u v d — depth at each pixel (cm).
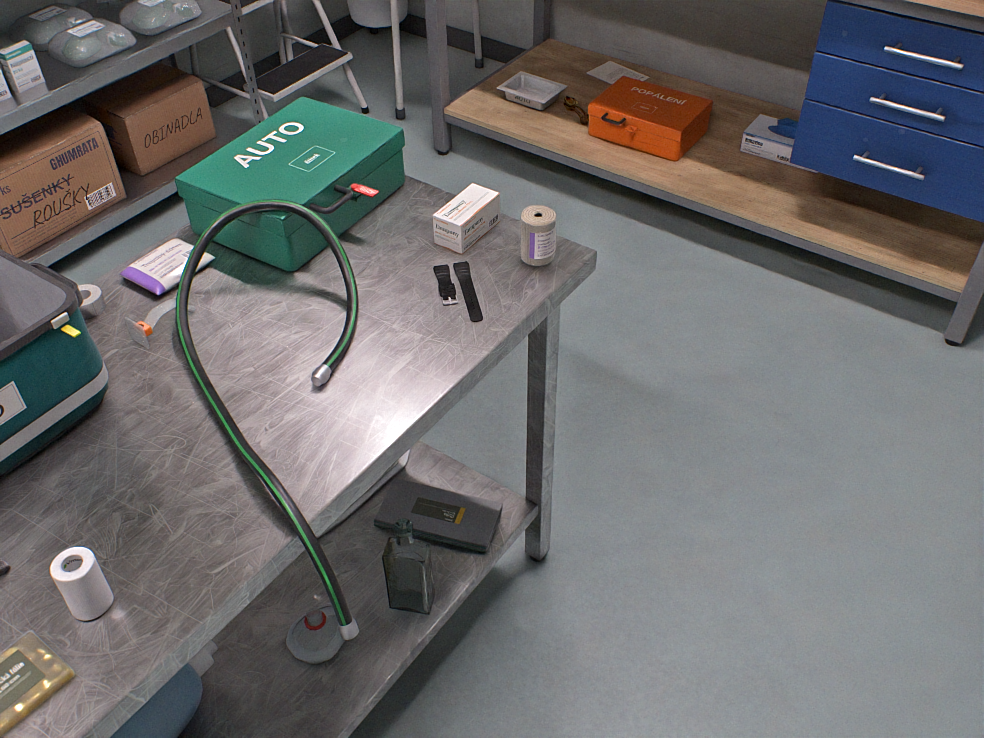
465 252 153.8
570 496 219.6
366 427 126.3
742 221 271.1
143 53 270.3
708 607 198.1
